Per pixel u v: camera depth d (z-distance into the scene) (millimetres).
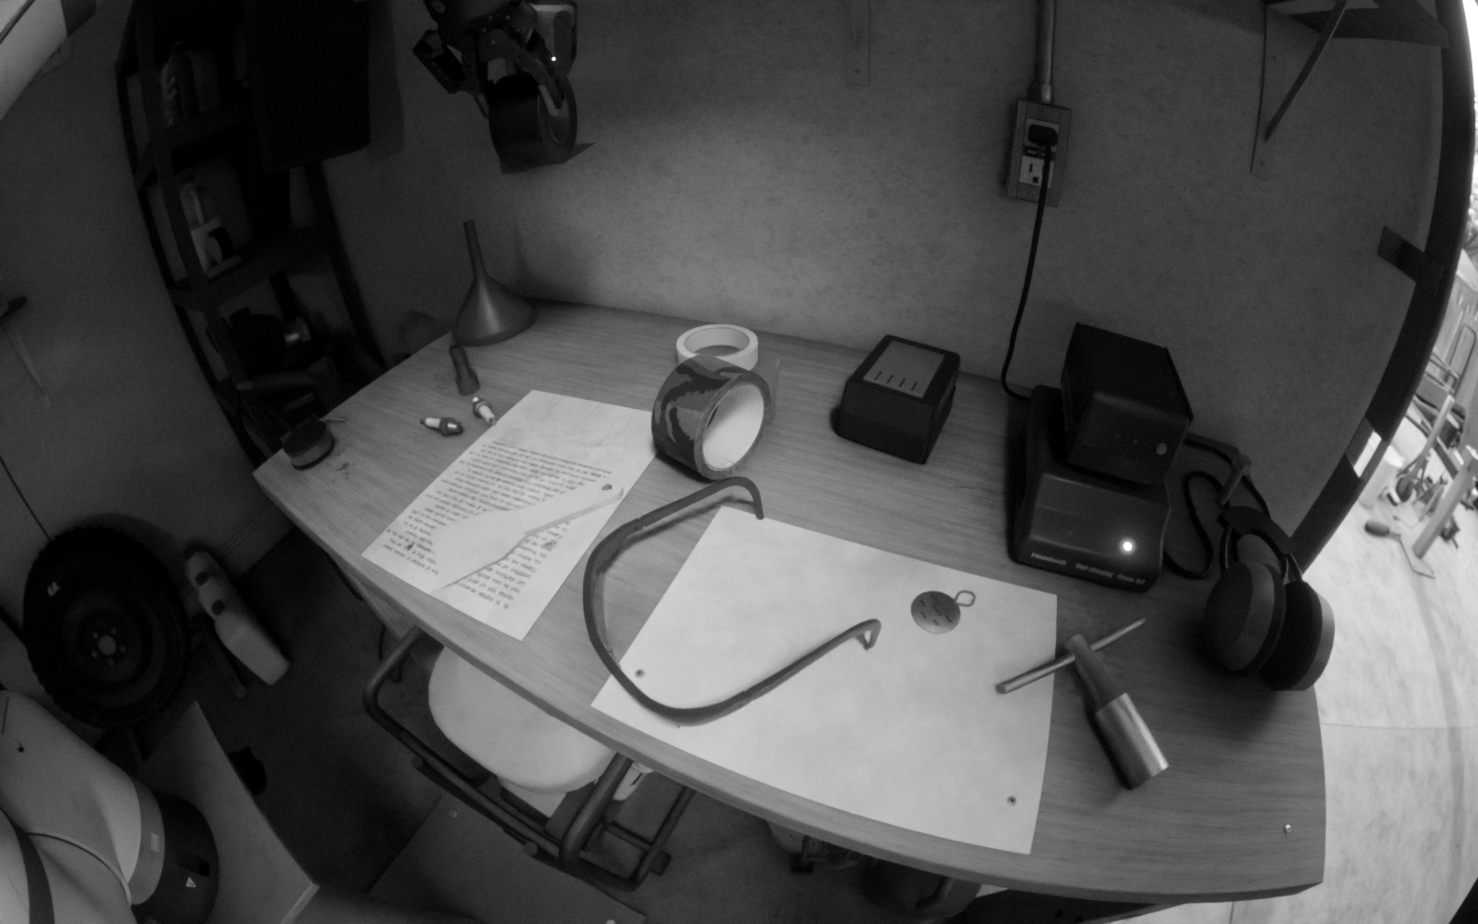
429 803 914
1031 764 260
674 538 439
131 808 161
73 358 714
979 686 311
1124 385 332
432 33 291
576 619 376
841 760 283
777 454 520
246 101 661
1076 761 255
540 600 389
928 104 467
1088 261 481
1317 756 178
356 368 1227
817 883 800
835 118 521
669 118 601
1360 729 605
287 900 220
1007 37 383
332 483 510
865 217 579
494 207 813
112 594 757
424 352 756
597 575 369
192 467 1200
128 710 739
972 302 579
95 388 810
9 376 483
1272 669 239
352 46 584
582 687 331
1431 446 964
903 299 618
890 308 633
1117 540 349
